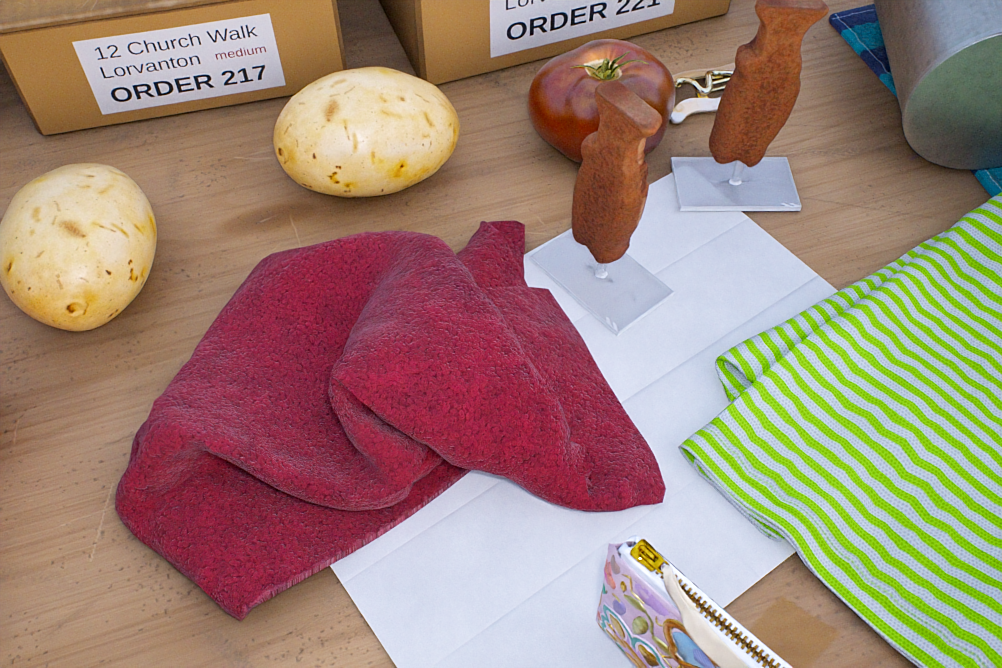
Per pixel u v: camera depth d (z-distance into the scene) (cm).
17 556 43.4
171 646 41.0
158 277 53.1
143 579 42.8
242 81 59.9
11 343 50.4
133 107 59.4
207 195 56.8
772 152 58.8
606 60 54.4
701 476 45.5
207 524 42.1
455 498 44.8
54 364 49.6
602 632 41.1
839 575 42.3
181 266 53.5
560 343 48.0
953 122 54.3
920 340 48.9
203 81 59.2
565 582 42.4
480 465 42.2
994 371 47.9
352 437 41.9
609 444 45.2
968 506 43.7
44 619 41.7
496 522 44.1
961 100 53.1
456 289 45.4
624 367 49.2
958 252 51.9
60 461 46.3
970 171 57.7
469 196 56.7
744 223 55.1
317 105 51.8
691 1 64.7
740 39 65.3
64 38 54.9
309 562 41.6
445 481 44.9
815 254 53.9
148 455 41.4
